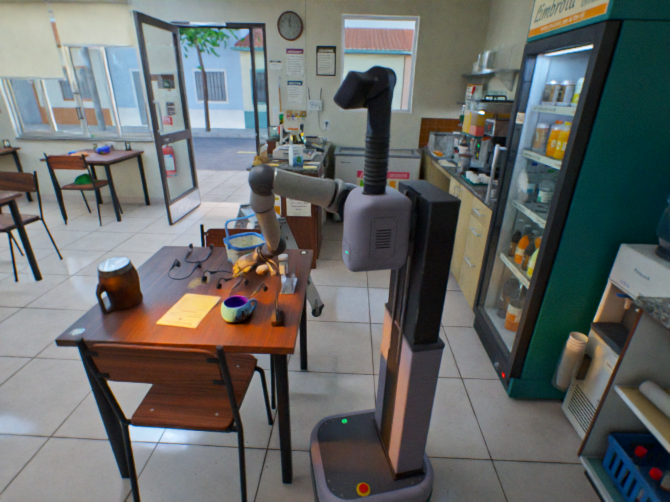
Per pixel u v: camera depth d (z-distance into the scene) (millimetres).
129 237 3961
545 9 1648
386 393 1340
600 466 1495
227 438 1710
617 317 1637
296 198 1071
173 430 1741
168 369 1094
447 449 1685
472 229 2554
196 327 1265
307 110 4572
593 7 1312
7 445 1642
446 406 1920
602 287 1657
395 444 1276
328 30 4204
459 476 1565
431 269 982
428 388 1150
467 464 1617
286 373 1277
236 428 1261
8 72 4470
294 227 3212
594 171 1448
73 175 5024
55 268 3248
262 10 4145
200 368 1083
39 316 2567
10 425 1740
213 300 1425
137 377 1125
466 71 4323
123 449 1462
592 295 1676
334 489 1257
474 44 4205
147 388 1980
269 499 1457
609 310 1624
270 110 4587
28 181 3114
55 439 1678
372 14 4122
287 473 1490
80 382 2005
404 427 1202
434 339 1088
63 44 4316
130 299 1349
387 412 1342
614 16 1234
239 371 1487
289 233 2348
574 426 1773
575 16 1419
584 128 1384
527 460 1641
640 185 1463
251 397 1944
